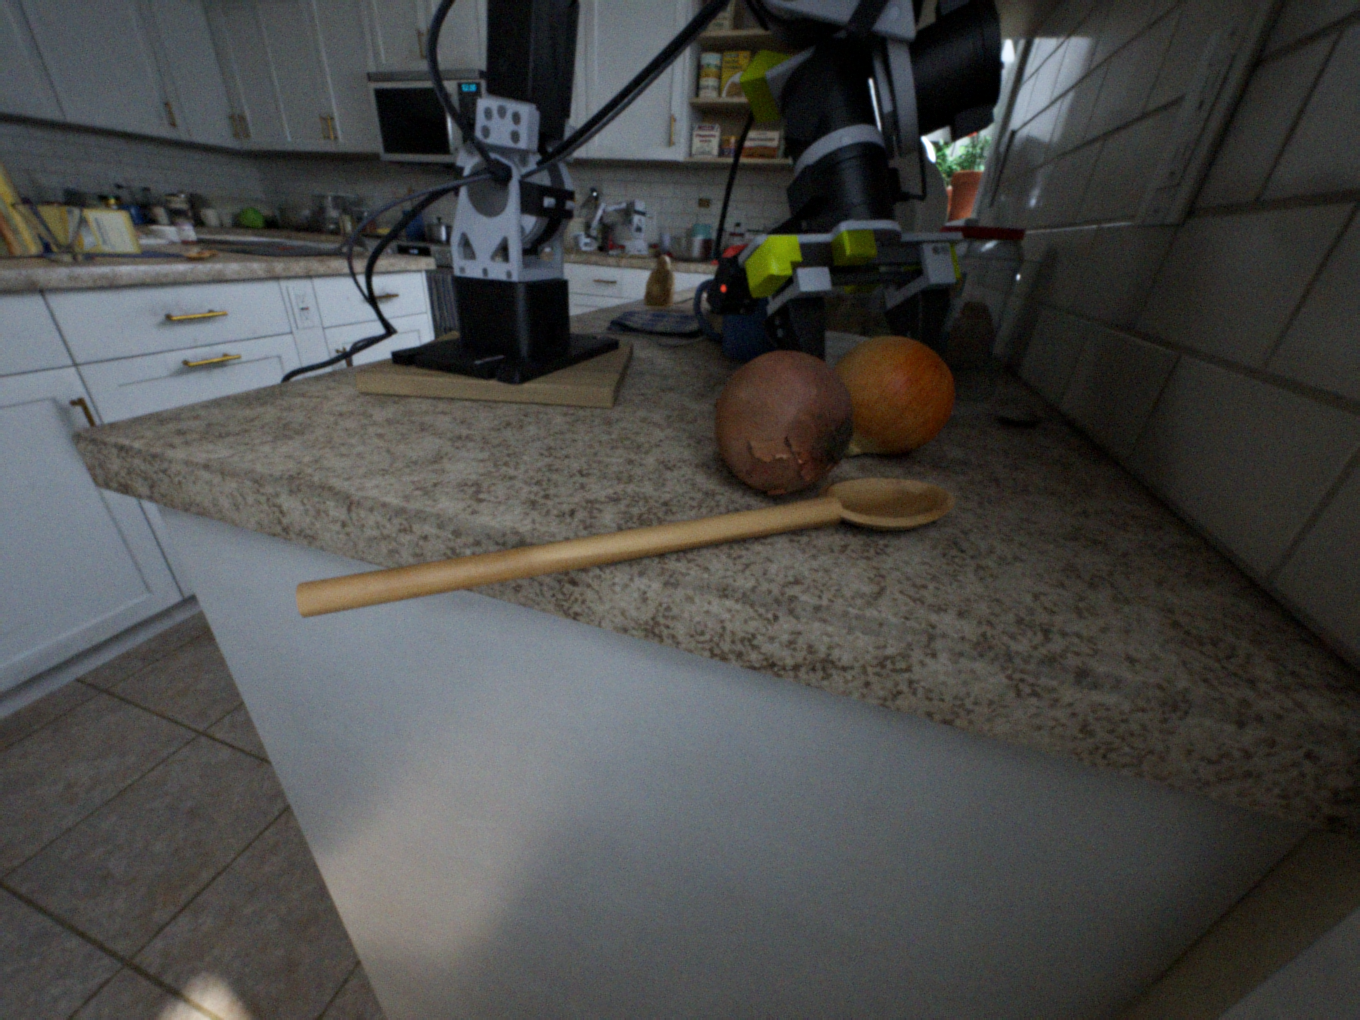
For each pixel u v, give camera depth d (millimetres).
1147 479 332
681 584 220
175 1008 777
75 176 3031
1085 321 469
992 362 692
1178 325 333
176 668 1344
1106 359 416
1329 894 189
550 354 465
